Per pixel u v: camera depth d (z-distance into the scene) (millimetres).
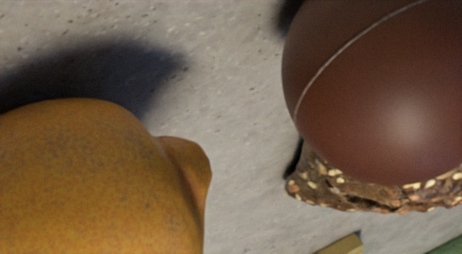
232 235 476
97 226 270
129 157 281
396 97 295
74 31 292
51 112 288
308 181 426
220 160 405
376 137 301
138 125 294
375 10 299
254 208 461
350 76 298
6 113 295
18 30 279
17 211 268
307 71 307
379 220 559
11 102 305
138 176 279
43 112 289
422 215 589
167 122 360
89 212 270
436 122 298
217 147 394
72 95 318
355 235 553
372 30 297
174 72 335
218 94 361
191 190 302
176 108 355
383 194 413
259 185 443
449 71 295
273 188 453
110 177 275
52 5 277
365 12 299
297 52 311
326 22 305
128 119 292
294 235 515
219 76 351
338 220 527
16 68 293
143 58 320
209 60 339
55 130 280
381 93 295
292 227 504
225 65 347
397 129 298
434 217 604
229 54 342
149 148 287
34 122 284
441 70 295
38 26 282
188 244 287
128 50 312
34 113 289
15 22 276
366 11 299
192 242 289
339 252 549
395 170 308
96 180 274
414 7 297
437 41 295
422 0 299
